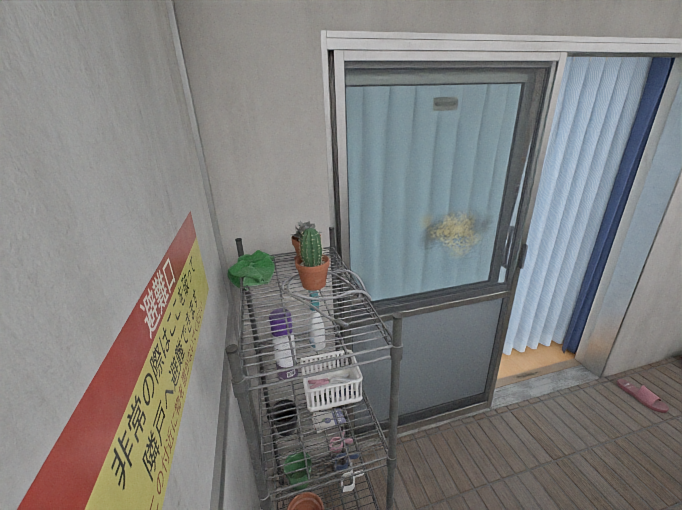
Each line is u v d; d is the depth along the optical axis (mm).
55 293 227
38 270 214
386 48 968
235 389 564
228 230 1048
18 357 187
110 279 309
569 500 1417
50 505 195
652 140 1599
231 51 865
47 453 199
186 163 738
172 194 578
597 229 1943
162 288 451
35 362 200
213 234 986
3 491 166
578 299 2076
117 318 311
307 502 952
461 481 1501
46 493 193
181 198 641
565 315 2219
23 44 231
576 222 1933
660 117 1555
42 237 222
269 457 1508
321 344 1119
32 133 227
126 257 351
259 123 951
